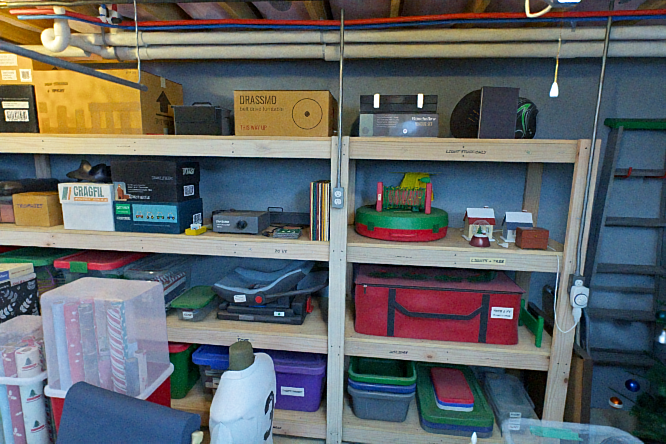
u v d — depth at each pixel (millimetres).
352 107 2527
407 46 2009
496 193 2508
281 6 1912
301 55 2095
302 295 2436
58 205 2392
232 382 1650
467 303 2074
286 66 2533
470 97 2074
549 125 2399
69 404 1477
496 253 1965
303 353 2419
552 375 2000
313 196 2046
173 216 2170
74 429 1448
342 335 2106
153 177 2149
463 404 2220
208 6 1890
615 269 2339
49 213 2328
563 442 2166
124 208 2198
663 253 2347
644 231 2437
